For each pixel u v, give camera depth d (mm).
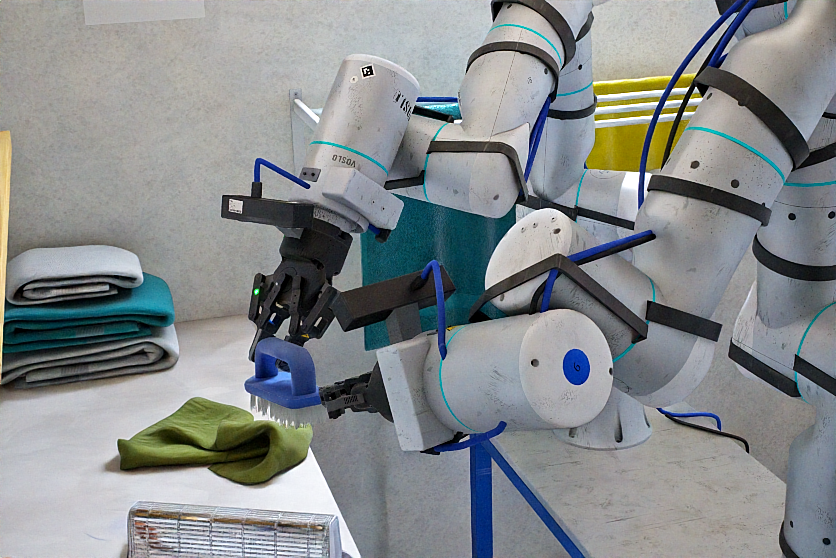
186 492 1861
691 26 2629
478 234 2410
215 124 2423
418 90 1536
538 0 1639
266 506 1816
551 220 1120
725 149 1171
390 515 2784
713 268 1166
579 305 1112
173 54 2362
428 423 1151
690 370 1175
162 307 2259
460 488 2812
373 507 2767
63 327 2215
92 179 2391
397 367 1148
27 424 2093
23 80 2304
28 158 2348
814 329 1385
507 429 1111
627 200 1912
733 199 1162
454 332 1152
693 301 1165
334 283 2586
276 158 2475
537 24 1625
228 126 2430
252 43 2396
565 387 1056
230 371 2275
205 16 2357
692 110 2587
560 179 1933
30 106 2321
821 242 1353
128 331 2234
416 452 2755
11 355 2234
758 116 1170
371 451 2724
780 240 1369
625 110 2326
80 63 2322
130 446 1940
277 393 1394
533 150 1633
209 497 1845
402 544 2815
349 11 2427
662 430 2089
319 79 2451
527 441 2066
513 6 1648
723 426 2954
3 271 1467
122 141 2385
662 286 1171
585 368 1071
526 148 1577
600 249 1113
